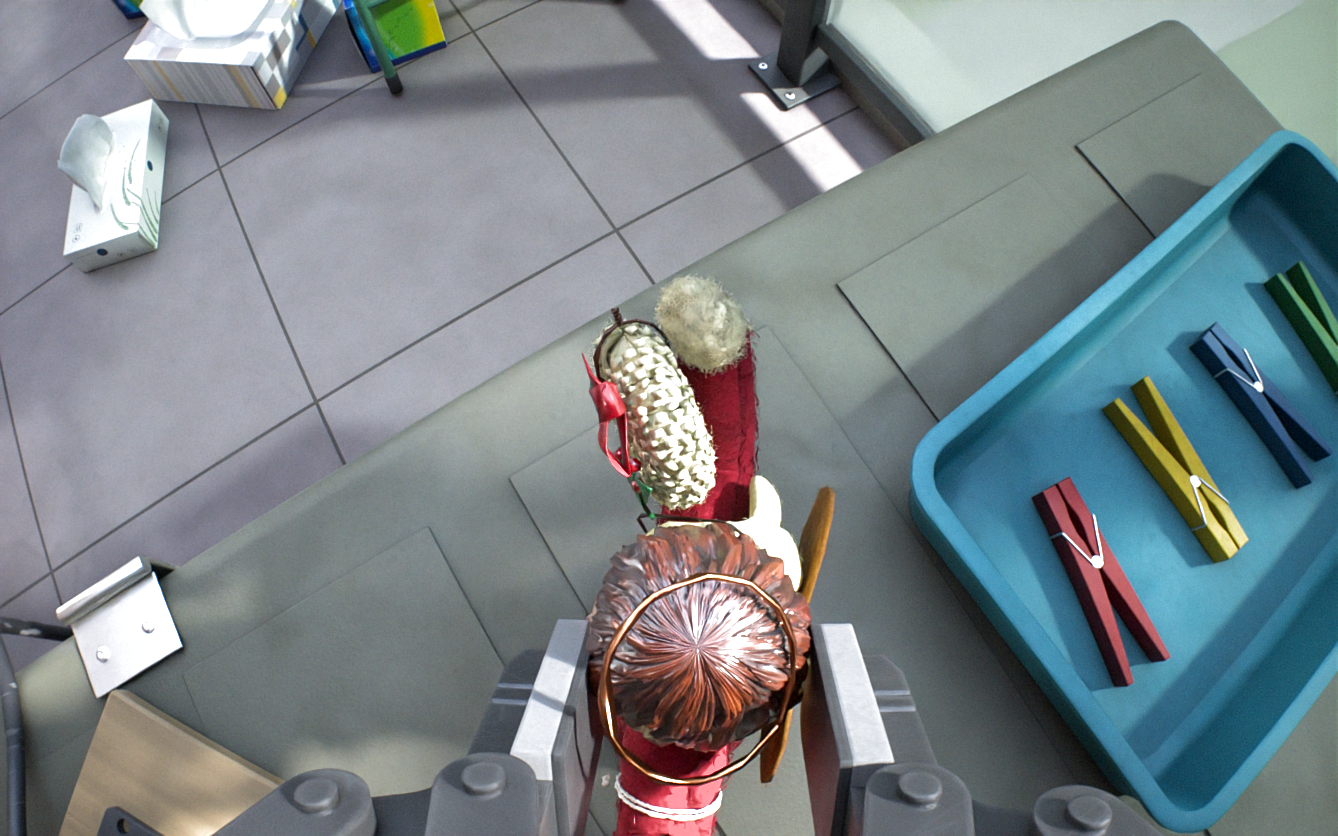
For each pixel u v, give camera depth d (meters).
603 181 0.956
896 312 0.298
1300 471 0.264
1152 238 0.311
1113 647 0.245
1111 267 0.306
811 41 0.913
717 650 0.103
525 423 0.288
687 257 0.920
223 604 0.267
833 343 0.296
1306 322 0.285
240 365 0.886
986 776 0.244
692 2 1.055
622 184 0.954
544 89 1.005
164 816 0.230
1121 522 0.268
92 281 0.931
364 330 0.897
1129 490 0.272
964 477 0.275
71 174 0.839
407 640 0.262
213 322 0.905
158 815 0.230
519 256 0.924
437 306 0.905
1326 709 0.244
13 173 1.000
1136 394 0.282
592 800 0.246
